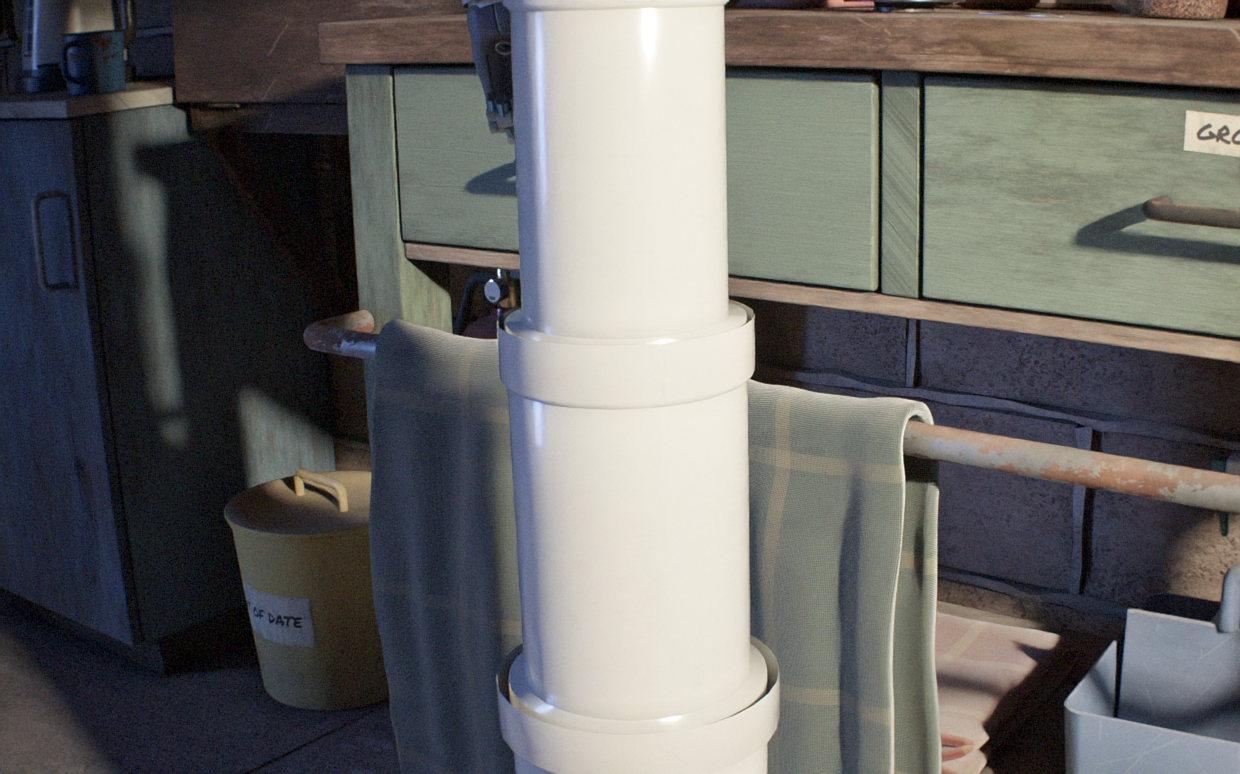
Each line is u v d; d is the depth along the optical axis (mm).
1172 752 1125
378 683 1978
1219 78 853
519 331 798
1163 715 1263
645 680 820
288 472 2186
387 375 1217
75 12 2013
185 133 1942
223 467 2085
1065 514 1607
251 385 2105
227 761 1825
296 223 2020
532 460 807
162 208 1933
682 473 795
